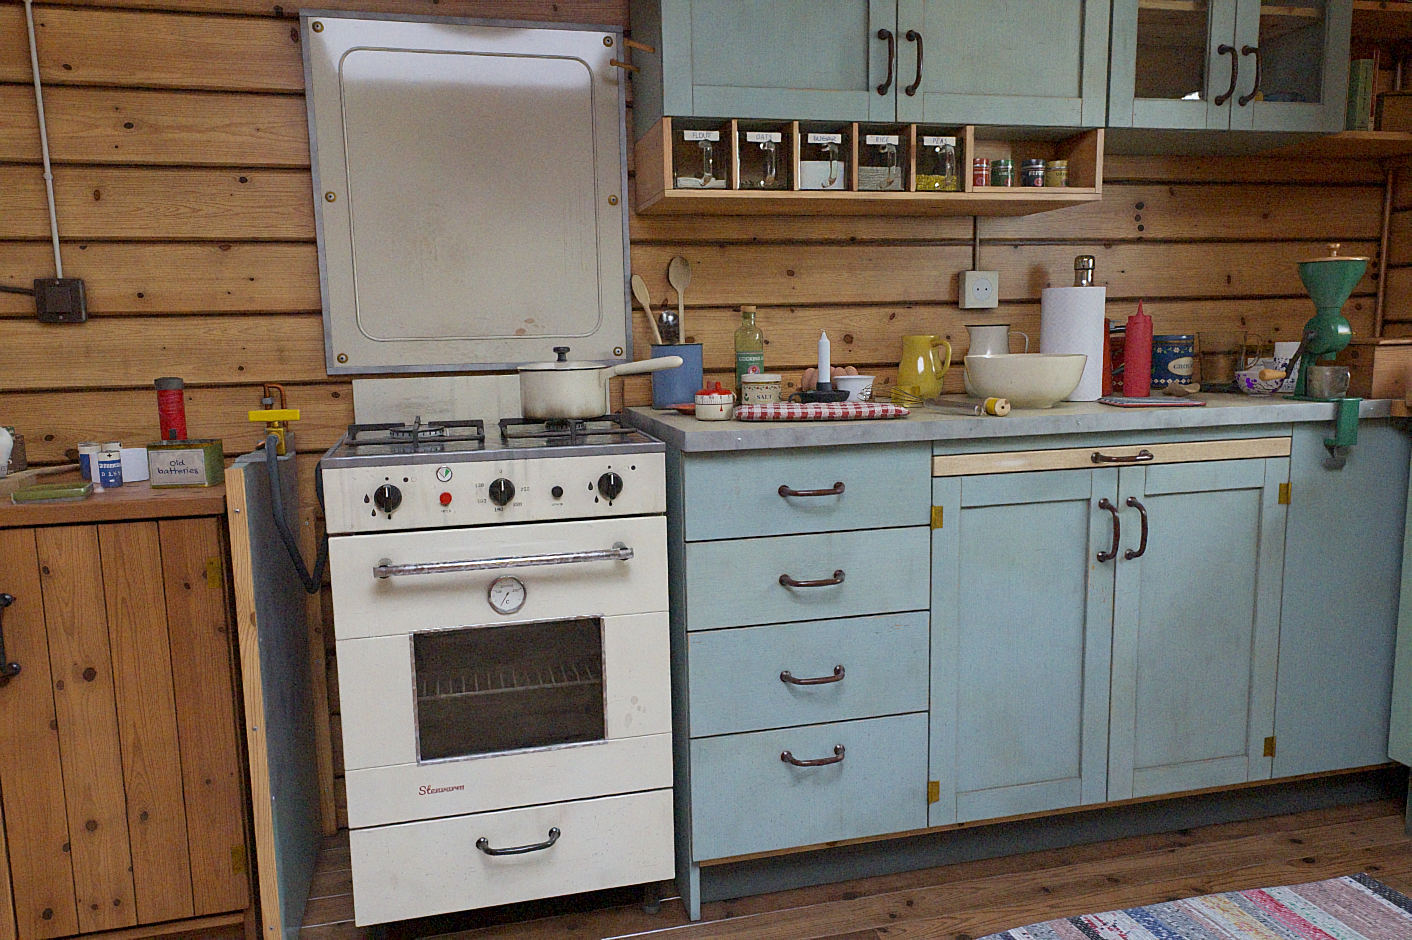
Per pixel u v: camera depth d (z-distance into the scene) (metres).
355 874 1.676
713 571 1.743
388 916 1.699
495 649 1.937
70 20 1.903
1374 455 2.043
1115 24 2.079
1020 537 1.886
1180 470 1.940
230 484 1.538
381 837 1.678
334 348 2.072
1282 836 2.108
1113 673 1.965
